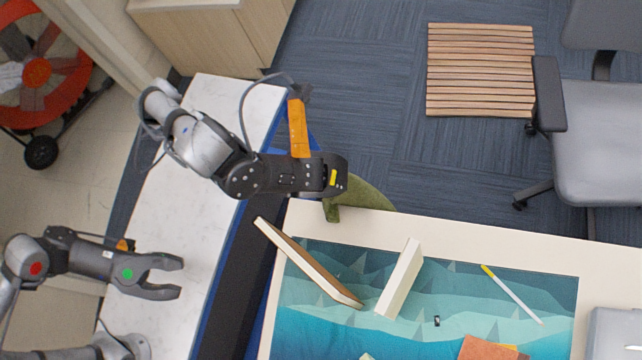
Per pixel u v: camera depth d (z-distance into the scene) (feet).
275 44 6.058
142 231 3.383
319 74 6.417
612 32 4.070
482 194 6.033
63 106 5.855
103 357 2.624
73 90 5.946
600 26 3.978
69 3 3.616
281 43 6.551
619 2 3.681
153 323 3.207
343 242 3.359
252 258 4.689
